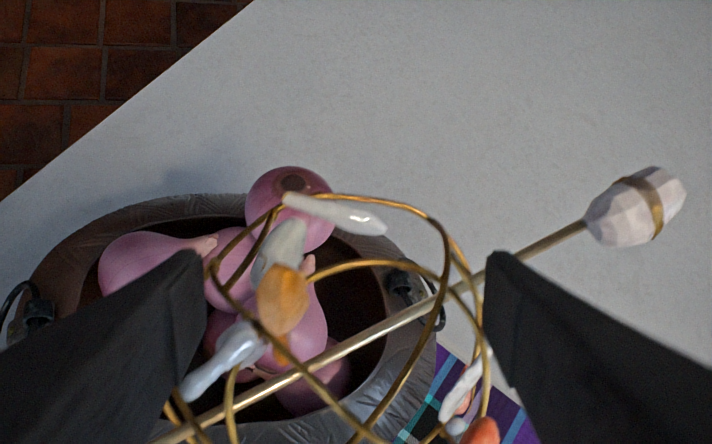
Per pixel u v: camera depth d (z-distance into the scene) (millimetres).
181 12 1392
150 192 359
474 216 396
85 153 363
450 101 442
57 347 73
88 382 68
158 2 1394
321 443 245
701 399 61
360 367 302
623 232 136
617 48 508
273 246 110
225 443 234
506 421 331
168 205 281
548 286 96
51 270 260
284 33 442
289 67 427
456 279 371
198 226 296
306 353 241
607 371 68
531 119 449
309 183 246
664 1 553
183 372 104
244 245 261
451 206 397
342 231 286
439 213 392
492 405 334
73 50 1282
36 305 235
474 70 462
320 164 393
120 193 355
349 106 421
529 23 501
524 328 95
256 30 438
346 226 132
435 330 277
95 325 80
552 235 143
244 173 378
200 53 418
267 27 442
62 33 1298
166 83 400
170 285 99
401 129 420
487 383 120
